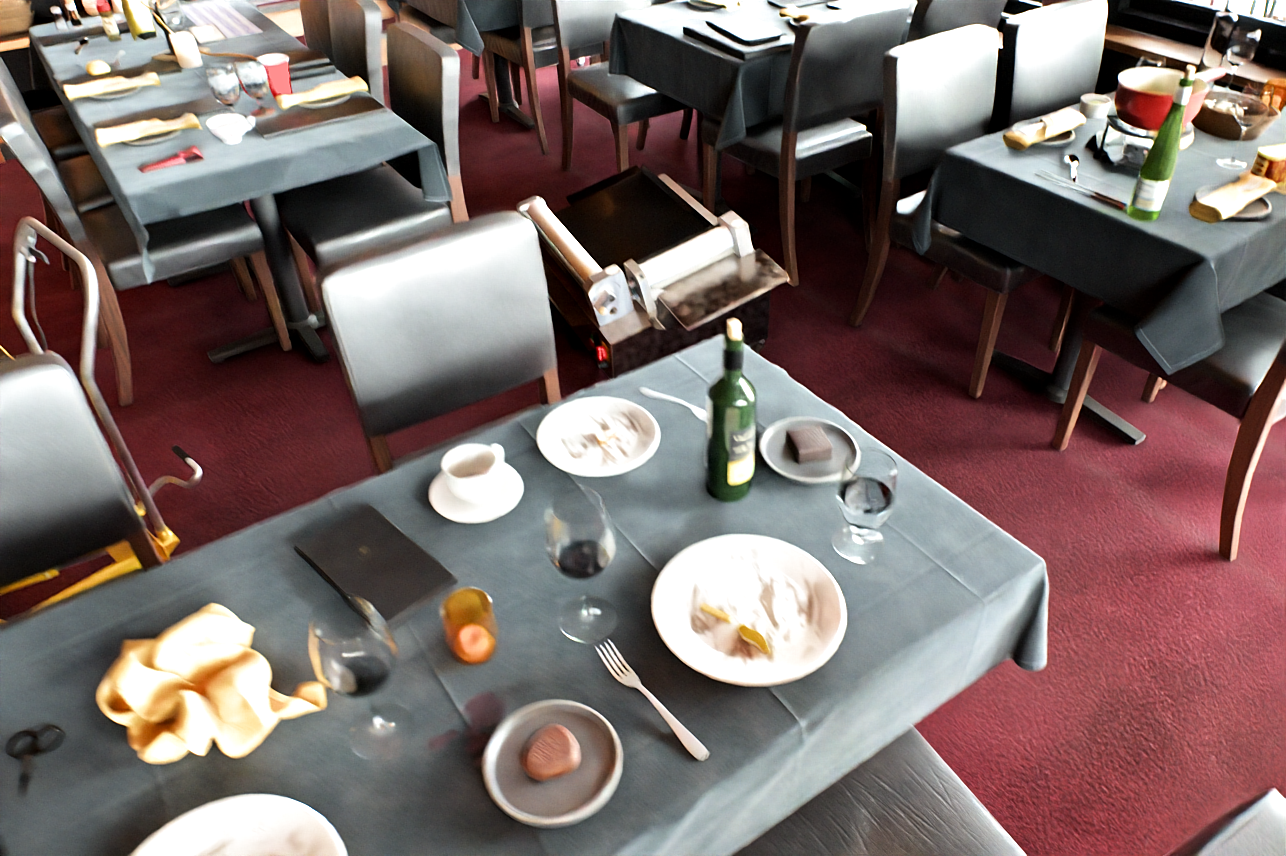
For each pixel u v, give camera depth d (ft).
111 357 10.618
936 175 8.699
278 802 3.628
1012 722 6.723
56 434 5.218
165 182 8.335
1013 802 6.252
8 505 5.215
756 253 9.558
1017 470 8.811
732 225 9.406
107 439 9.466
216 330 11.013
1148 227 7.285
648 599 4.476
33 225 6.898
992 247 8.516
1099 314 8.053
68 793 3.757
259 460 9.160
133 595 4.566
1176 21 10.628
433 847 3.551
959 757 6.517
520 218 6.348
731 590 4.463
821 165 11.019
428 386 6.423
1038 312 10.935
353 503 5.041
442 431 9.450
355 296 5.891
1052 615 7.467
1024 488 8.618
